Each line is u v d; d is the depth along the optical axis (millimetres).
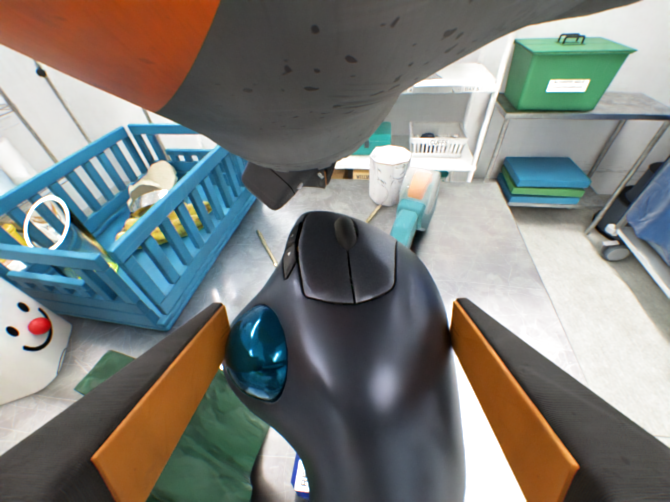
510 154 1895
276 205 205
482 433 312
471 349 82
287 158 106
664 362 1249
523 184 1678
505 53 1179
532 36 1449
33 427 343
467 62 1573
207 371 88
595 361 1276
